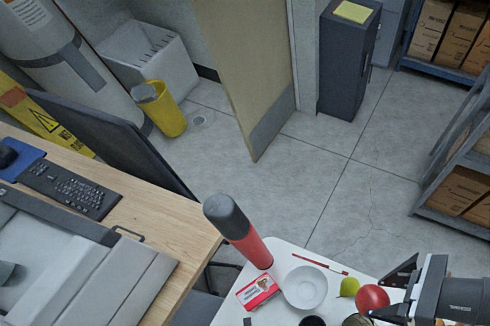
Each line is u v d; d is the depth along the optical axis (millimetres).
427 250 1408
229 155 1603
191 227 592
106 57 1451
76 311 369
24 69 1130
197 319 706
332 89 1552
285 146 1643
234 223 315
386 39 1756
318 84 1560
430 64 1796
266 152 1621
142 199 615
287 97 1574
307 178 1558
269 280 491
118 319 452
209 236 586
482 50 1625
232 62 1036
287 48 1349
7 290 359
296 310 521
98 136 569
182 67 1654
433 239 1434
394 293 540
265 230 1422
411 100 1832
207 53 1635
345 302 530
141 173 693
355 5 1241
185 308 621
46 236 391
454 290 169
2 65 1195
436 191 1227
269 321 511
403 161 1629
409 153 1654
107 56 1498
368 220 1465
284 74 1431
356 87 1475
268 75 1298
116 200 601
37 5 997
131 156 601
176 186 697
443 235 1445
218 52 951
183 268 556
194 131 1666
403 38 2021
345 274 545
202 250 573
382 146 1668
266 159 1601
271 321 512
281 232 1421
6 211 389
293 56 1403
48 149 661
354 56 1319
